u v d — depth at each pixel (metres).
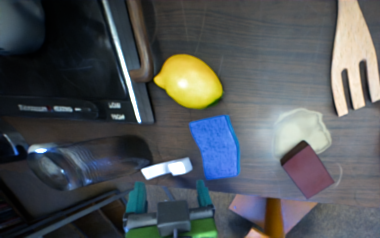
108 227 1.406
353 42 0.182
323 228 1.360
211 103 0.208
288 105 0.229
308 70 0.206
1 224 1.644
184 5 0.192
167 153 0.296
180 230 0.161
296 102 0.225
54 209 1.784
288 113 0.233
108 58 0.195
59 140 0.318
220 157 0.257
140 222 0.165
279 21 0.187
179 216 0.157
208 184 0.317
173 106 0.253
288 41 0.195
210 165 0.267
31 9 0.166
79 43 0.191
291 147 0.257
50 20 0.184
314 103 0.223
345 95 0.213
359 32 0.177
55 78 0.216
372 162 0.251
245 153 0.274
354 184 0.273
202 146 0.252
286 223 1.376
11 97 0.242
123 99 0.219
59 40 0.193
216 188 0.319
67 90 0.222
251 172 0.290
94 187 1.519
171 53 0.218
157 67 0.229
